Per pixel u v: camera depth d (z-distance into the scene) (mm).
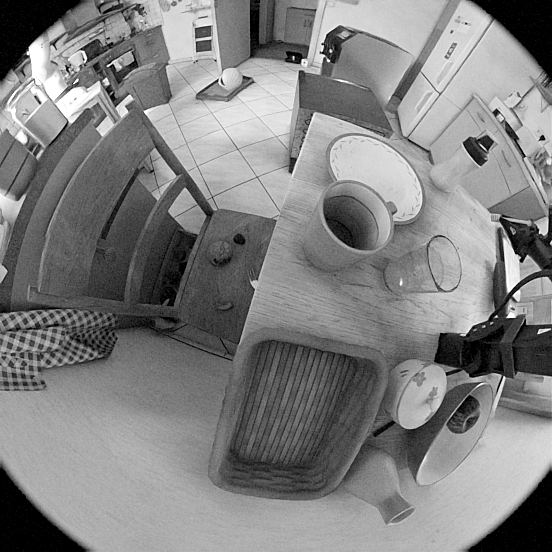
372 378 184
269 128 1208
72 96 270
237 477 155
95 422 159
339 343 173
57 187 224
